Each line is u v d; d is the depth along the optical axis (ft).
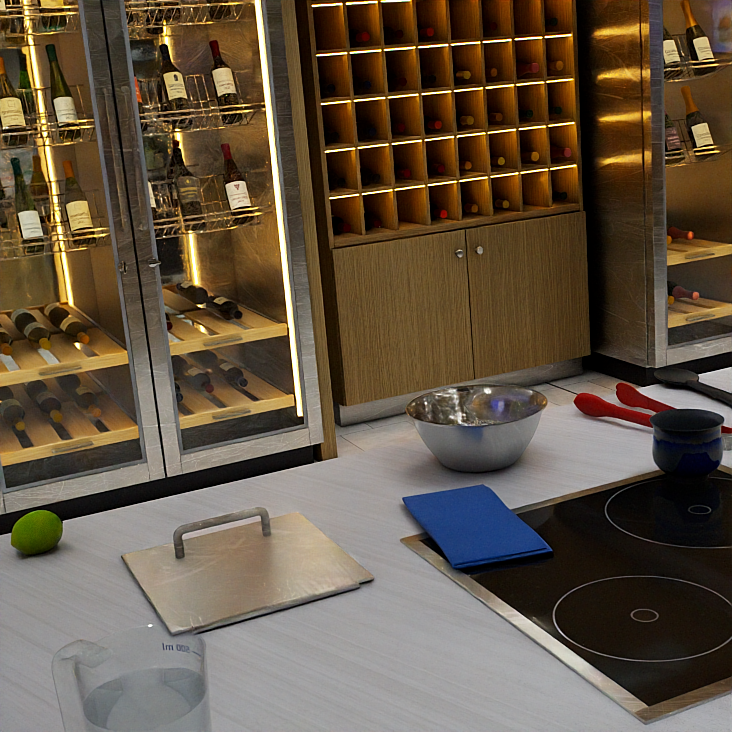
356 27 14.956
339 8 14.185
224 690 3.156
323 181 14.399
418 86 14.730
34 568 4.085
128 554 4.084
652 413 5.203
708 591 3.459
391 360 15.237
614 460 4.653
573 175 16.075
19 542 4.157
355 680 3.148
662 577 3.574
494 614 3.453
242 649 3.374
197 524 4.016
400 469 4.764
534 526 4.047
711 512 4.034
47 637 3.555
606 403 5.140
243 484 4.748
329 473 4.790
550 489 4.403
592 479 4.468
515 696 3.001
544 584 3.598
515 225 15.630
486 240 15.484
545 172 15.858
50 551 4.225
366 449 14.395
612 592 3.506
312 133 14.431
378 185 15.032
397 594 3.639
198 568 3.915
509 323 15.904
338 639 3.384
